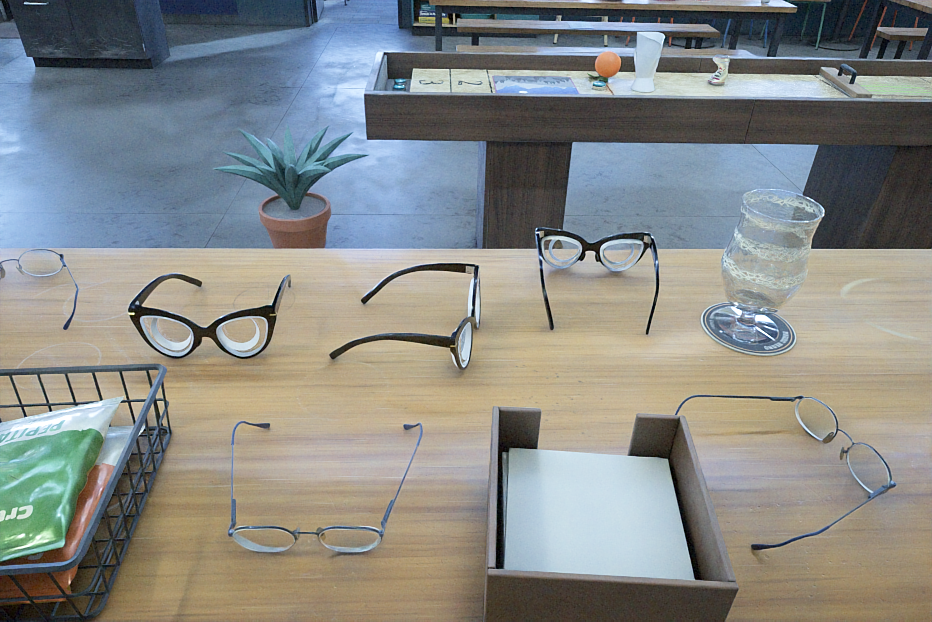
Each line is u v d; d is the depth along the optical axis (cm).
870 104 237.2
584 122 236.5
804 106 236.6
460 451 58.4
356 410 62.4
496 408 50.1
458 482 55.5
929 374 69.1
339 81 530.2
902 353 72.0
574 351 70.8
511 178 252.7
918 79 279.5
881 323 76.7
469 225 329.1
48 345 69.3
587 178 381.6
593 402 64.2
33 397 62.7
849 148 281.9
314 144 284.6
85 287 78.5
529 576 38.5
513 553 43.7
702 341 72.9
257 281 80.6
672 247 315.8
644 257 88.0
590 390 65.6
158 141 411.8
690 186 376.0
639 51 247.1
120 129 427.5
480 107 231.9
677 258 88.0
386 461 57.3
